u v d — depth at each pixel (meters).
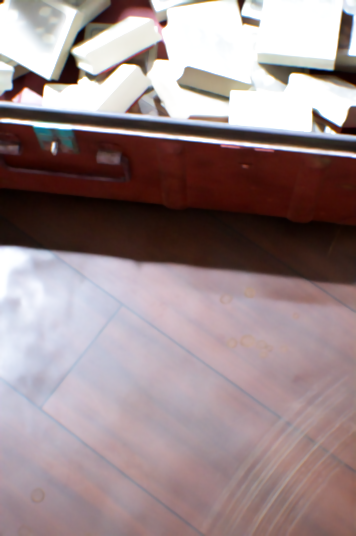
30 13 0.842
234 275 0.834
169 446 0.781
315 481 0.768
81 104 0.819
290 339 0.812
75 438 0.785
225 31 0.885
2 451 0.783
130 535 0.756
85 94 0.833
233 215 0.855
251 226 0.851
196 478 0.771
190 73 0.793
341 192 0.765
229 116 0.817
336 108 0.797
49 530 0.759
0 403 0.798
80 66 0.853
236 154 0.711
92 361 0.809
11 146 0.740
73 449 0.782
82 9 0.869
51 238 0.852
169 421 0.789
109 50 0.805
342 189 0.758
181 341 0.814
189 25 0.831
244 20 0.904
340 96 0.804
